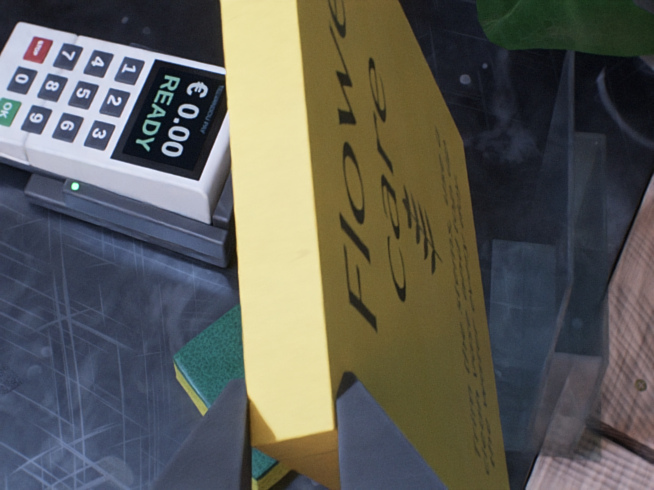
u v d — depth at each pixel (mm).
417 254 221
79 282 670
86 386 639
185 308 662
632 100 727
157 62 689
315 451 155
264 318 153
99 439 625
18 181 703
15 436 626
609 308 659
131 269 674
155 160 653
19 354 649
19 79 693
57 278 672
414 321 207
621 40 438
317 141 162
